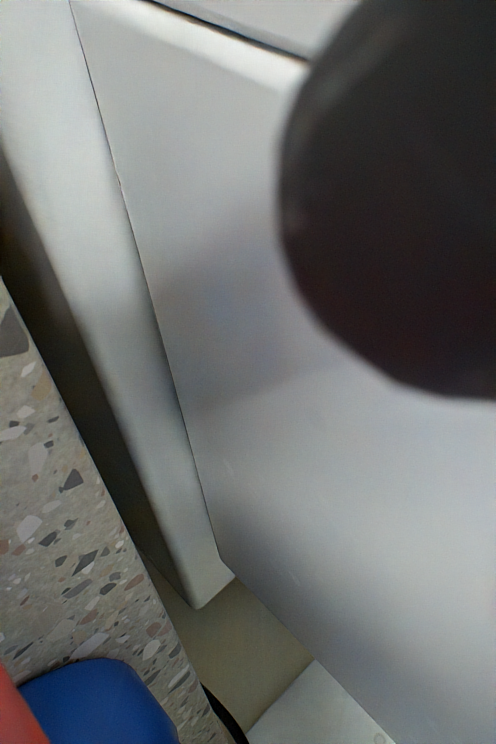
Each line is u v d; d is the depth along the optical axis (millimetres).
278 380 173
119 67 142
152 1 127
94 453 362
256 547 292
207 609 507
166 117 139
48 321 252
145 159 157
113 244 208
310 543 231
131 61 137
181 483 322
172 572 401
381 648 239
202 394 226
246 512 271
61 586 186
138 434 274
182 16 122
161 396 271
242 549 314
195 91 126
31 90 164
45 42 160
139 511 360
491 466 124
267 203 129
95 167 188
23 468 148
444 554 159
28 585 175
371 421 148
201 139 134
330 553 221
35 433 144
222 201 142
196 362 212
